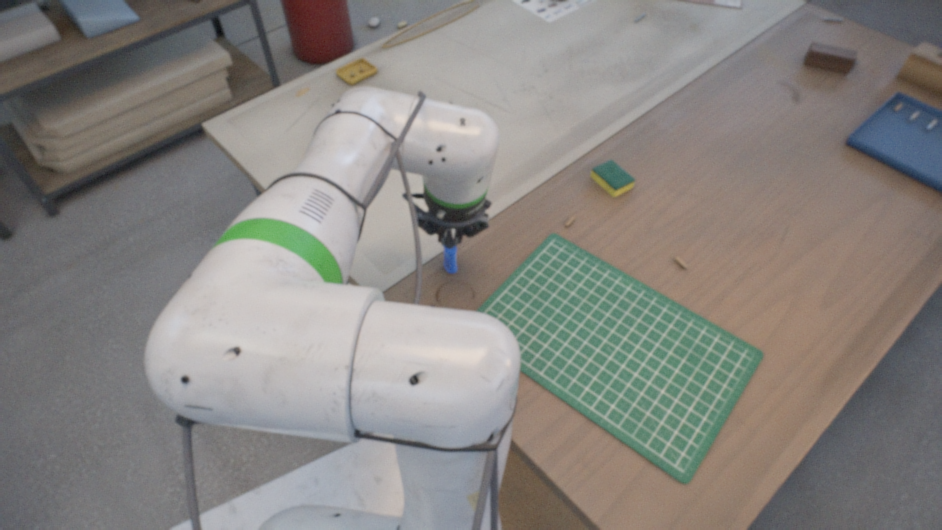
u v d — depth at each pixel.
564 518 1.498
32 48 2.198
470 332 0.447
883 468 1.788
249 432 1.874
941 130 1.423
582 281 1.160
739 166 1.358
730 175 1.340
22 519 1.720
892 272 1.171
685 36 1.683
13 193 2.528
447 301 1.138
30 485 1.779
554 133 1.433
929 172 1.336
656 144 1.406
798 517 1.705
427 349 0.438
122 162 2.509
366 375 0.436
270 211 0.549
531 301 1.132
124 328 2.112
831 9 1.763
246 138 1.432
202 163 2.632
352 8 3.414
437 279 1.170
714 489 0.920
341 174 0.651
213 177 2.577
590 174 1.346
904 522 1.694
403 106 0.788
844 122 1.449
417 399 0.434
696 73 1.575
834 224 1.248
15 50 2.167
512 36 1.690
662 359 1.054
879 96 1.509
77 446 1.851
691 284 1.157
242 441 1.856
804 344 1.074
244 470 1.801
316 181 0.613
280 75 3.026
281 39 3.226
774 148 1.394
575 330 1.092
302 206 0.565
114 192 2.526
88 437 1.868
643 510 0.902
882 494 1.742
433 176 0.825
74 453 1.837
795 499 1.735
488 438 0.464
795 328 1.095
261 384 0.434
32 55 2.183
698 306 1.126
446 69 1.596
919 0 1.789
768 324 1.100
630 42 1.667
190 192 2.523
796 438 0.968
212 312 0.447
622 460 0.948
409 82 1.562
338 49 3.044
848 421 1.879
